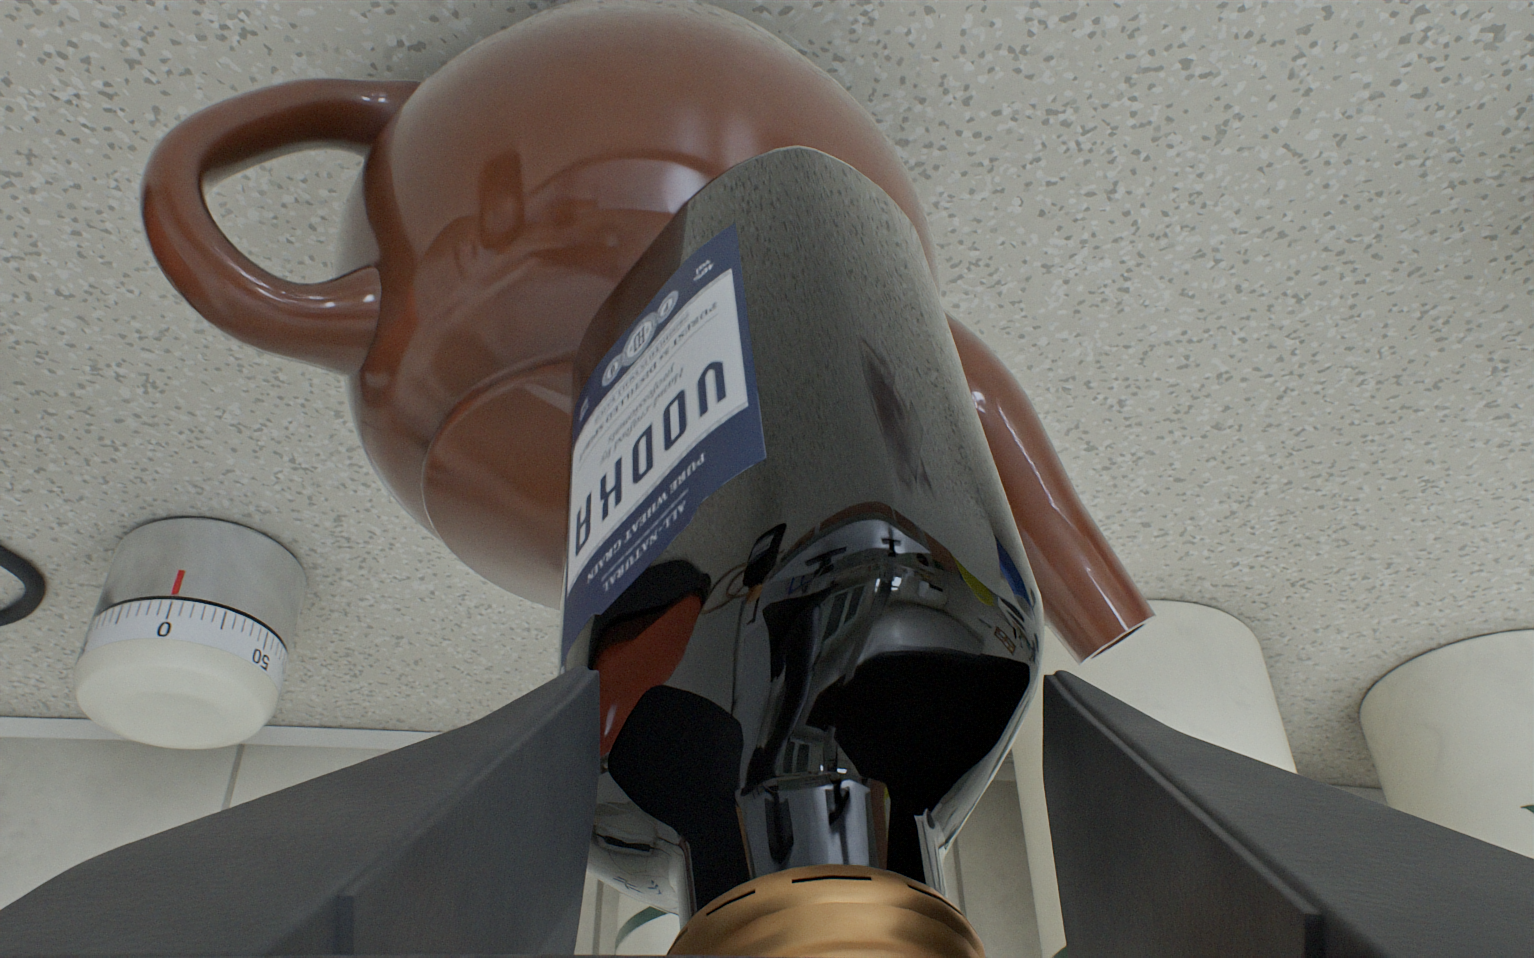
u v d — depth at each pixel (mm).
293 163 367
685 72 275
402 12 333
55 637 543
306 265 395
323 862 88
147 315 410
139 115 357
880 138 301
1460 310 414
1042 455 349
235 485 472
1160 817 107
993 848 612
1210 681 509
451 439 276
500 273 263
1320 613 539
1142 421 450
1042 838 508
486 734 121
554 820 131
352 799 102
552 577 302
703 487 162
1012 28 338
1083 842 131
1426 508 488
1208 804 100
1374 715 576
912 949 125
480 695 583
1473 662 545
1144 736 120
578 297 262
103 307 408
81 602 525
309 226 384
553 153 266
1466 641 551
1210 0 333
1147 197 378
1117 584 340
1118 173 372
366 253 286
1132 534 498
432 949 98
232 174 300
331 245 389
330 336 278
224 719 470
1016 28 338
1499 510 489
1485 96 356
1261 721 509
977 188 375
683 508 163
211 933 77
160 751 591
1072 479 473
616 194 262
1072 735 134
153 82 349
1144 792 111
